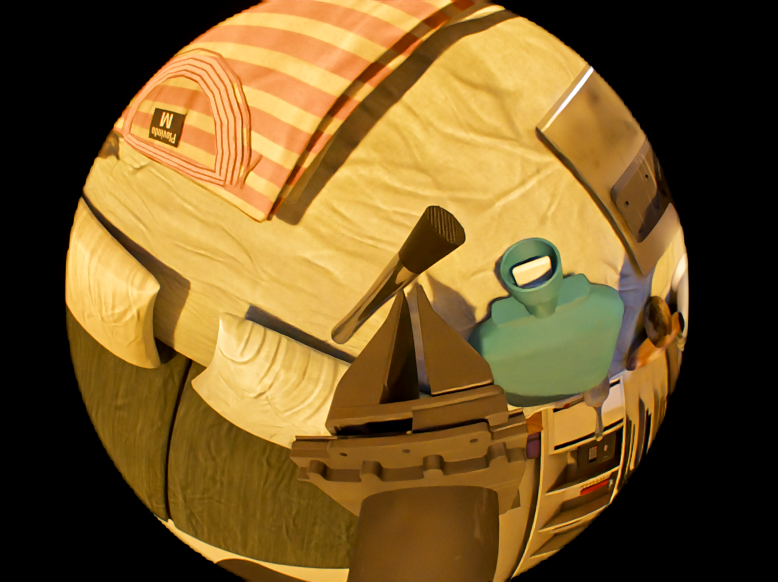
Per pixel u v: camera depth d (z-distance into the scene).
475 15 0.064
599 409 0.345
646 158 0.082
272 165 0.133
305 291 0.287
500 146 0.146
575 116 0.102
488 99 0.123
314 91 0.100
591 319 0.198
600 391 0.348
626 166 0.109
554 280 0.167
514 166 0.155
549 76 0.093
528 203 0.176
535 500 1.391
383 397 0.094
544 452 1.217
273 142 0.122
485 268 0.234
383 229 0.214
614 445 0.905
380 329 0.127
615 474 0.898
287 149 0.126
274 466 0.610
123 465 0.273
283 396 0.296
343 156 0.168
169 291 0.324
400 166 0.170
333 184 0.186
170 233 0.233
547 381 0.293
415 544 0.056
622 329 0.285
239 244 0.241
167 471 0.422
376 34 0.075
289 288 0.286
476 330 0.279
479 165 0.161
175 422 0.501
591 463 0.993
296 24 0.067
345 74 0.094
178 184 0.185
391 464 0.079
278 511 0.536
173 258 0.265
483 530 0.059
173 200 0.199
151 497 0.289
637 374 1.235
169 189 0.188
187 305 0.346
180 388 0.581
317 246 0.235
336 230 0.220
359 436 0.087
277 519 0.518
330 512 0.621
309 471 0.079
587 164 0.126
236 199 0.155
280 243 0.236
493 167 0.160
